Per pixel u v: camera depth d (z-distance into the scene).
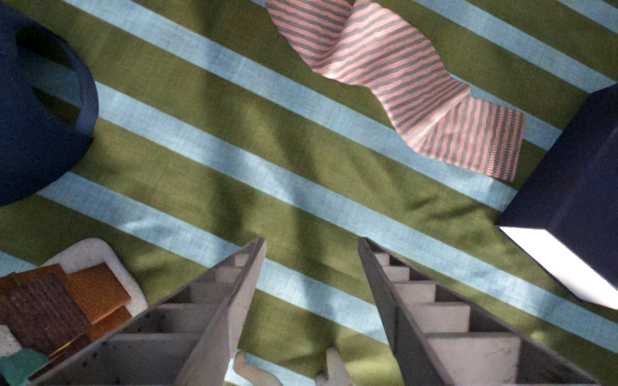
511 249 0.286
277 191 0.264
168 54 0.262
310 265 0.263
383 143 0.279
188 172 0.257
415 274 0.118
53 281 0.174
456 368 0.077
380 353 0.264
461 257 0.279
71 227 0.243
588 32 0.314
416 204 0.278
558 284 0.289
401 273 0.122
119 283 0.233
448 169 0.285
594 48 0.314
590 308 0.291
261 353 0.252
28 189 0.225
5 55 0.190
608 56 0.315
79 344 0.173
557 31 0.310
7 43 0.192
